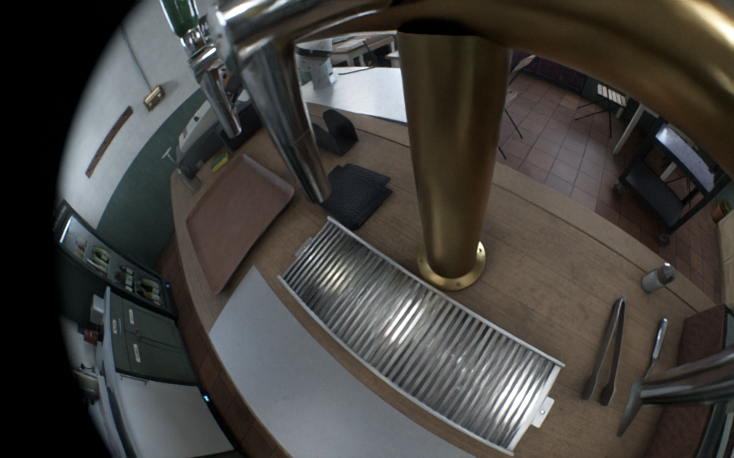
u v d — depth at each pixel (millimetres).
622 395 270
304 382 296
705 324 241
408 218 439
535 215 439
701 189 885
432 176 176
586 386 283
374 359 307
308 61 367
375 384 303
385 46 2708
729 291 996
